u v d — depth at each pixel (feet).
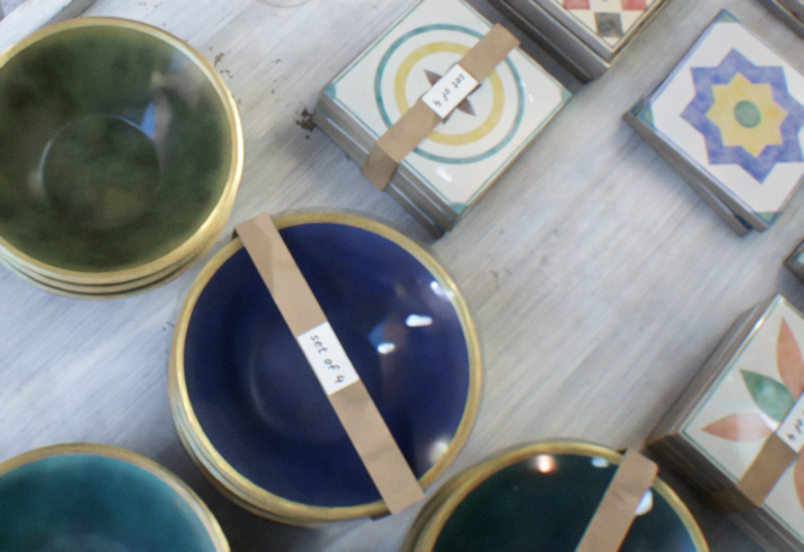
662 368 2.077
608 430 2.037
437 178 2.049
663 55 2.304
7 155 2.011
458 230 2.170
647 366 2.078
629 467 1.702
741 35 2.242
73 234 1.994
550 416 2.046
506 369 2.077
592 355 2.086
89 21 2.019
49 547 1.832
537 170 2.214
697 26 2.329
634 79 2.284
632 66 2.294
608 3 2.182
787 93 2.198
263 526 1.977
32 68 2.025
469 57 2.130
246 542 1.967
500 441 2.030
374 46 2.139
